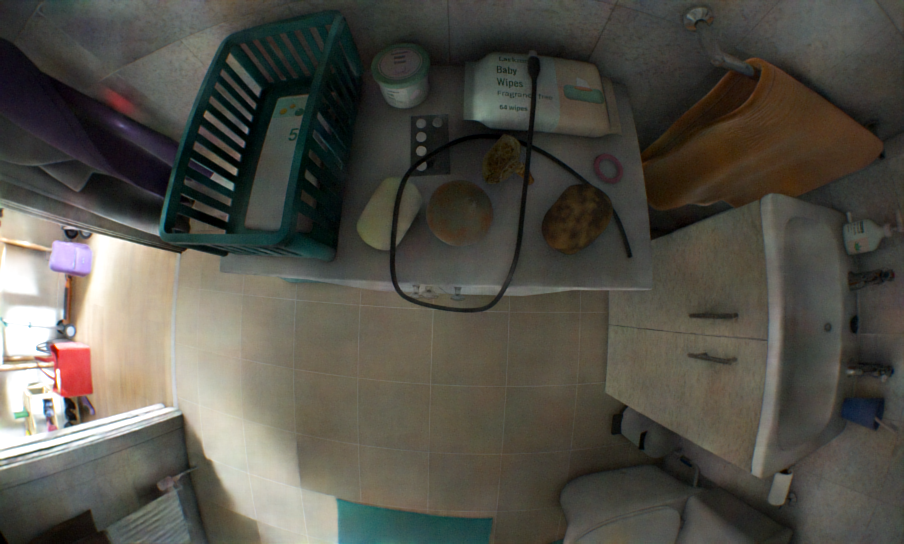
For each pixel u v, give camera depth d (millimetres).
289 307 1203
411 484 1085
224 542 988
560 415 1127
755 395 388
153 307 1201
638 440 916
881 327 270
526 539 1030
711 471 758
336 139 384
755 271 433
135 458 740
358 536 1029
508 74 342
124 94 337
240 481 1066
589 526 698
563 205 325
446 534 1036
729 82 285
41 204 435
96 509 431
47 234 1031
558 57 373
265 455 1095
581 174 377
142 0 183
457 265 360
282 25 278
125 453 695
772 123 262
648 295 836
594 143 384
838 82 212
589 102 337
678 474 936
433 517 1052
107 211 548
